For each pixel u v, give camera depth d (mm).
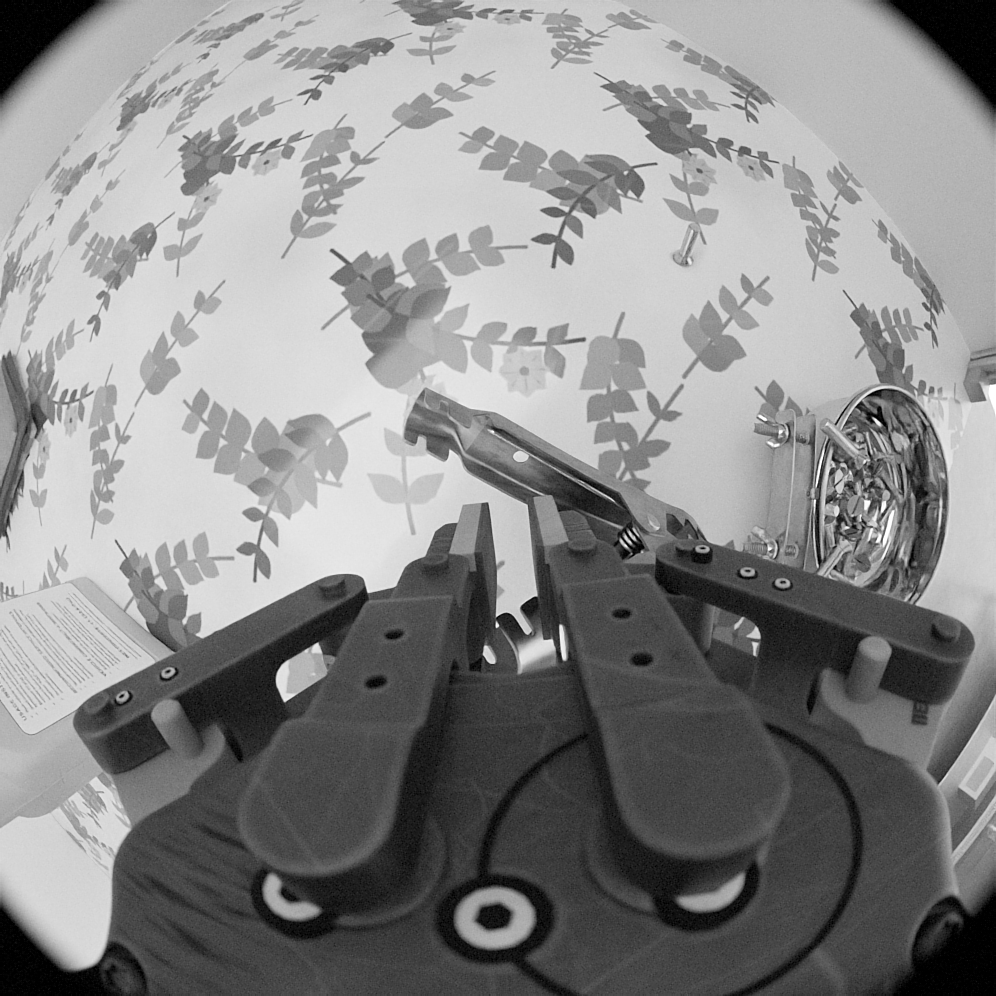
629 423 260
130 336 256
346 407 260
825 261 252
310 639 66
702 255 253
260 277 254
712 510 263
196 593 267
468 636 80
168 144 243
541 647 100
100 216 247
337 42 238
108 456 261
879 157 196
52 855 227
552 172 250
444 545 104
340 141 248
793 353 257
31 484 263
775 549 210
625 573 69
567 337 257
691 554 70
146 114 238
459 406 152
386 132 247
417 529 264
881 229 247
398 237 253
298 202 251
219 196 249
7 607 159
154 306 255
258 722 57
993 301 178
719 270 254
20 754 91
